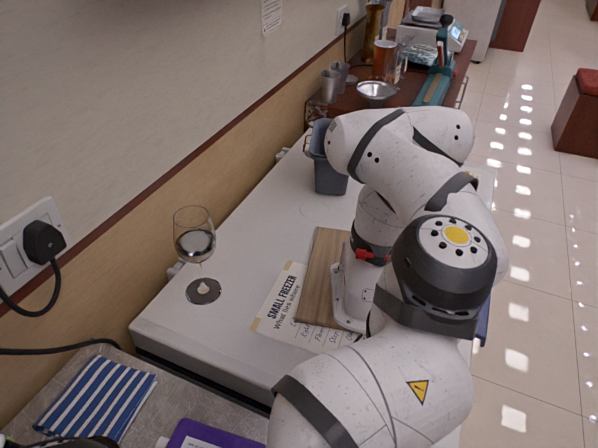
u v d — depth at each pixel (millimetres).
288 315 868
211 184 1091
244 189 1279
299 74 1429
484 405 1610
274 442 358
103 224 773
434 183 571
